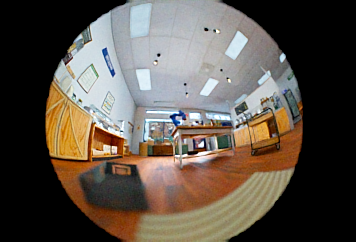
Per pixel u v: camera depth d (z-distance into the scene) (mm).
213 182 475
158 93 3557
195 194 351
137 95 3511
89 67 520
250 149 1279
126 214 99
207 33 877
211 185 432
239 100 3817
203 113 5230
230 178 435
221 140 4172
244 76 1999
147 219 108
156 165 1391
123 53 1308
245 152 1207
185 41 1262
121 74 2019
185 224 90
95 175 231
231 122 5522
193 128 1423
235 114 3312
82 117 495
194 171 913
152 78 2633
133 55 1513
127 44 1058
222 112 5683
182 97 3954
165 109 4814
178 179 677
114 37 608
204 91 3428
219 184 406
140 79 2566
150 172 901
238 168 573
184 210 197
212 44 1206
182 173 880
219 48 1269
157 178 699
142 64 1941
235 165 709
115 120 2154
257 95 1755
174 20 583
